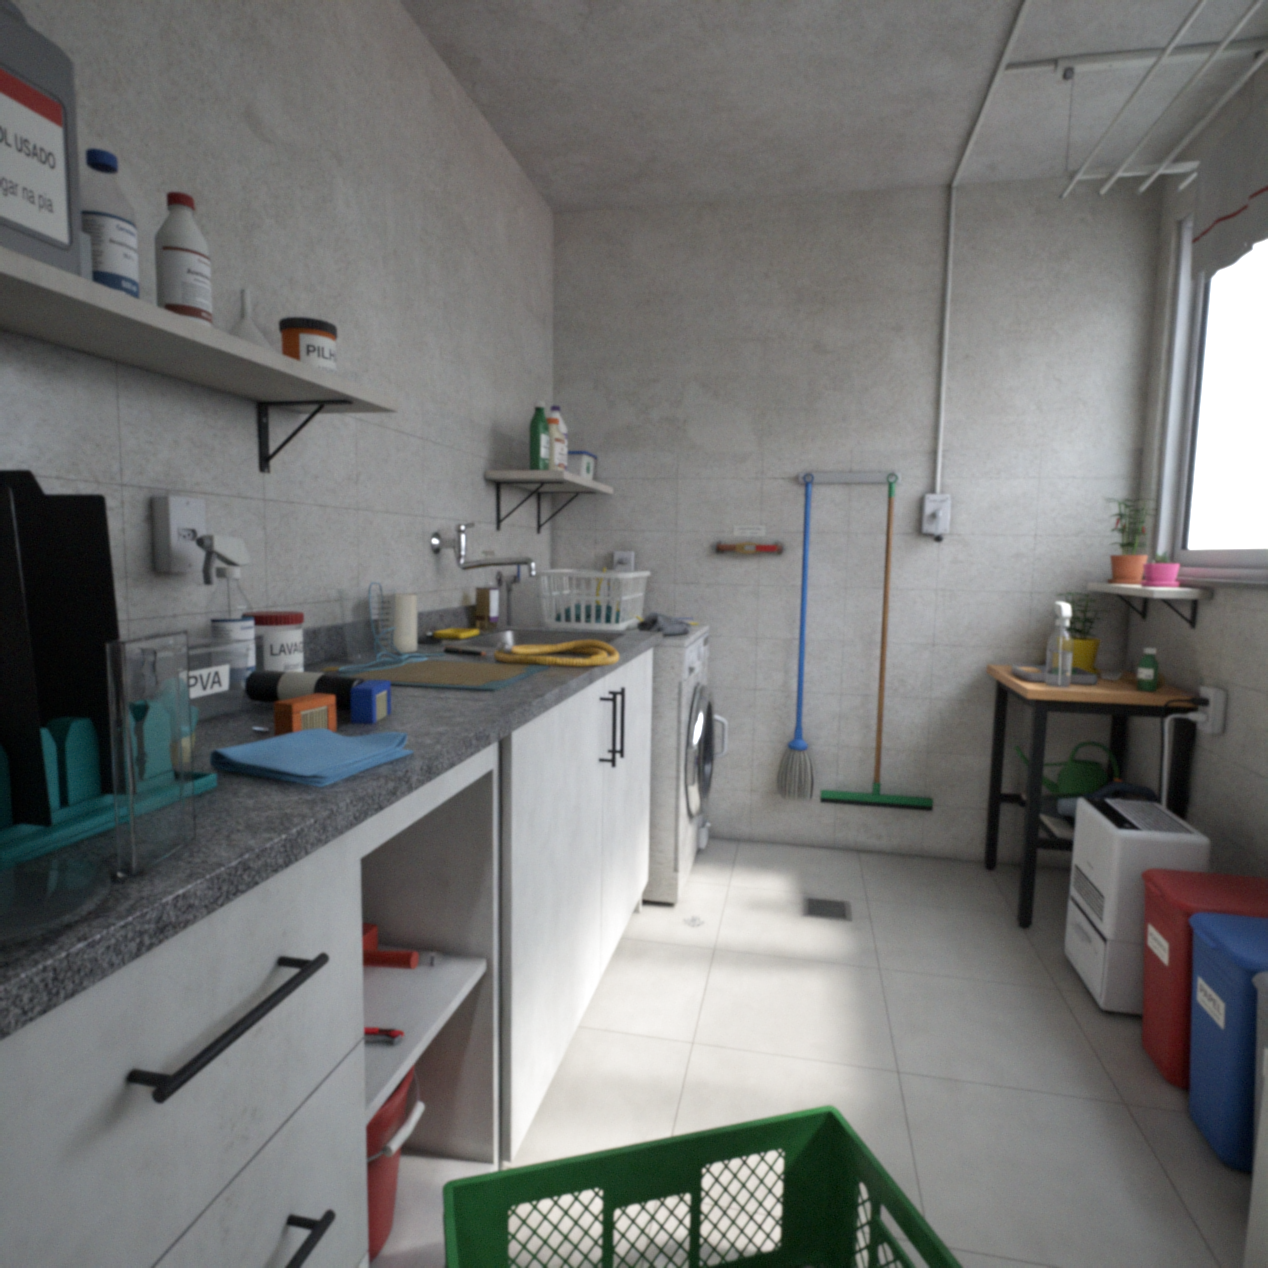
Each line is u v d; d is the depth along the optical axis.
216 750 0.837
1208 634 2.233
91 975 0.476
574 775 1.614
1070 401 2.753
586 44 2.036
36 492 0.661
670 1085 1.685
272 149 1.470
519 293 2.733
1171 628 2.459
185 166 1.270
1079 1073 1.746
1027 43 1.998
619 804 2.040
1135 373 2.704
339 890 0.790
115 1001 0.531
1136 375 2.704
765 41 2.011
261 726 1.044
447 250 2.186
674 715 2.470
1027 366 2.770
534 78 2.187
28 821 0.618
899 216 2.807
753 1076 1.719
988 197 2.743
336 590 1.730
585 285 3.058
